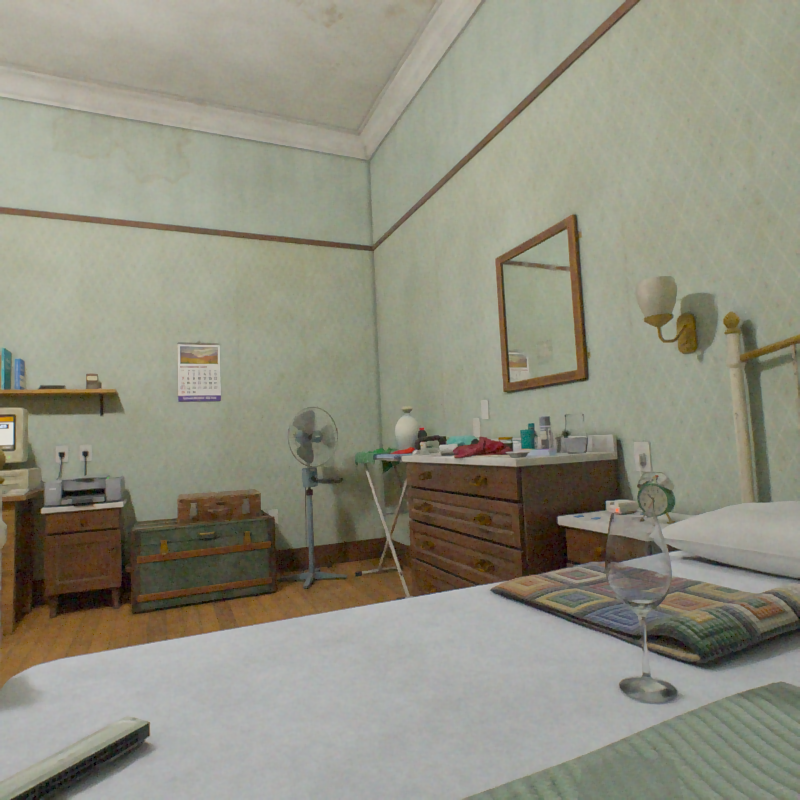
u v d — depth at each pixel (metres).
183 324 4.090
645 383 2.112
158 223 4.071
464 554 2.395
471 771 0.560
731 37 1.780
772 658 0.797
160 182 4.115
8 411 3.225
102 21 3.332
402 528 4.257
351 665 0.845
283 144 4.507
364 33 3.531
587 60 2.373
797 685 0.709
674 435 1.996
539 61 2.672
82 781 0.577
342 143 4.676
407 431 3.498
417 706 0.702
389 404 4.465
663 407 2.038
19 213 3.721
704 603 0.986
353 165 4.763
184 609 3.324
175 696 0.760
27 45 3.498
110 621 3.156
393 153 4.328
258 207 4.396
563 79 2.514
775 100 1.656
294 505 4.299
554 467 2.102
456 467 2.447
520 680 0.760
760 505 1.409
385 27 3.488
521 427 2.840
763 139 1.690
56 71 3.747
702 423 1.893
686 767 0.510
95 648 2.729
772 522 1.226
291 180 4.526
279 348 4.361
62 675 0.851
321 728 0.658
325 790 0.539
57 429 3.709
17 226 3.721
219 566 3.476
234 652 0.914
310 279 4.515
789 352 1.629
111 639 2.850
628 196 2.177
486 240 3.119
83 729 0.682
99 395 3.703
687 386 1.945
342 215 4.680
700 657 0.769
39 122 3.830
